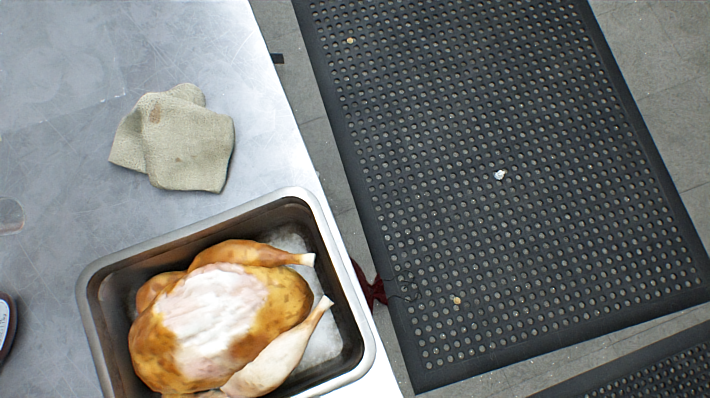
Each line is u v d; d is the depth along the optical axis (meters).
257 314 0.719
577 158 1.753
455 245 1.671
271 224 0.833
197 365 0.689
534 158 1.744
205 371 0.697
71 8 0.962
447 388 1.574
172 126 0.855
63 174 0.885
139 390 0.764
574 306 1.627
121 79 0.928
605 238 1.679
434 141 1.758
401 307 1.622
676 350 1.595
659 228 1.688
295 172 0.887
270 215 0.805
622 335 1.614
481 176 1.728
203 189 0.860
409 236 1.678
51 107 0.914
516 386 1.576
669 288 1.647
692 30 1.873
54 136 0.901
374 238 1.676
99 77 0.928
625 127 1.773
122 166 0.888
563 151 1.756
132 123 0.872
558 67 1.837
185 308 0.704
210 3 0.966
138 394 0.757
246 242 0.771
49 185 0.880
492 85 1.820
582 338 1.607
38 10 0.960
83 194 0.876
